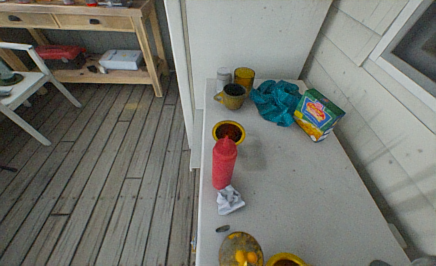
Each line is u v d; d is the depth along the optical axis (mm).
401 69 469
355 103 606
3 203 1193
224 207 418
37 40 1914
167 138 1621
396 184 474
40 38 1900
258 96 675
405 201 451
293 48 791
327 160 535
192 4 651
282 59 831
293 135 595
